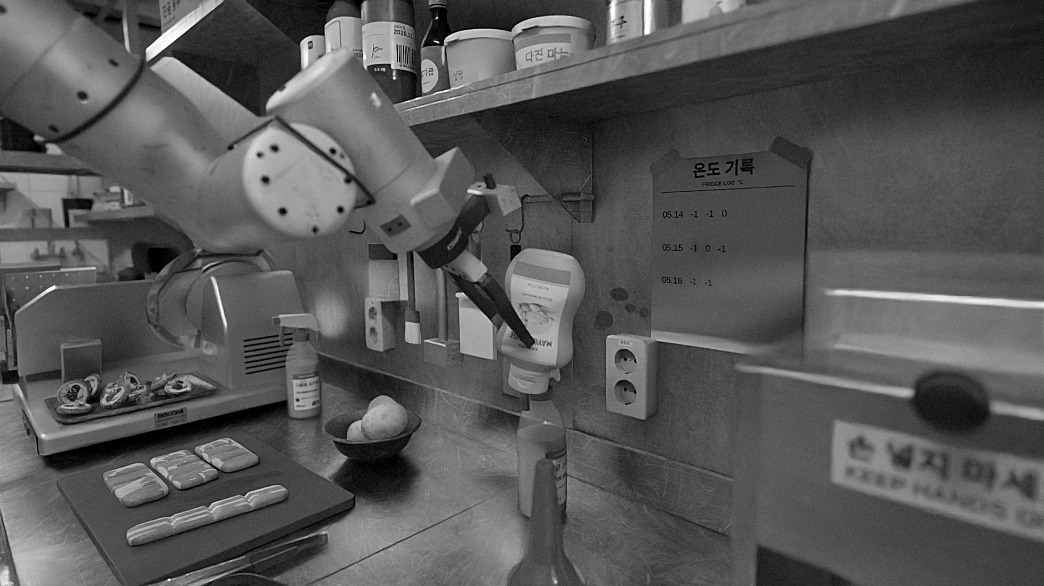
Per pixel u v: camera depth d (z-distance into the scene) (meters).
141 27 3.469
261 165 0.464
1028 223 0.551
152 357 1.438
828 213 0.673
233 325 1.310
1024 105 0.546
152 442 1.163
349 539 0.790
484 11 1.043
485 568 0.718
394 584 0.689
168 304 1.347
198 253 0.618
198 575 0.702
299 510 0.843
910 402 0.327
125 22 2.777
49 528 0.832
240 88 1.722
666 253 0.820
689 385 0.818
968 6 0.433
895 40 0.513
